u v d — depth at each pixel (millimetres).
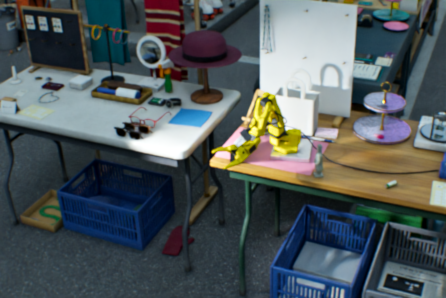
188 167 2614
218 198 3055
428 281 2678
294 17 2421
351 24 2338
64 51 3025
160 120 2598
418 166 2219
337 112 2544
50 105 2763
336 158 2287
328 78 2487
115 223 2946
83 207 2988
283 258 2640
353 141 2394
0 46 5477
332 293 2636
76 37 2951
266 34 2507
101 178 3333
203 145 3142
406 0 3754
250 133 2201
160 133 2497
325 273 2736
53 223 3160
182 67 3010
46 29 2995
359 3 3893
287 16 2431
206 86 2744
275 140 2275
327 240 2908
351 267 2764
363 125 2495
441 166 2121
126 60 3128
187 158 2591
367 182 2139
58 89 2907
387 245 2775
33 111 2713
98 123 2592
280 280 2658
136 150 2457
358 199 2160
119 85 2825
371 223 2754
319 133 2428
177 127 2538
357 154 2307
